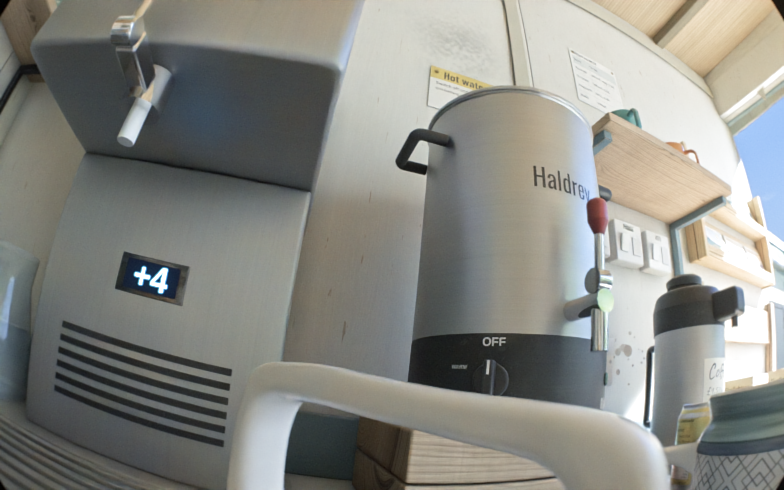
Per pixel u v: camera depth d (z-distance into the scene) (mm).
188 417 329
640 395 675
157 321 348
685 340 492
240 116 317
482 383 309
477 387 320
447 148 448
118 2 229
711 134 1099
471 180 405
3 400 272
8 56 407
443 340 367
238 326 370
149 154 381
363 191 650
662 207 773
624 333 705
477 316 353
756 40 899
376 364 573
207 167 403
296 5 265
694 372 463
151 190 384
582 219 378
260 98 294
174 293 360
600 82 932
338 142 666
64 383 296
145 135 346
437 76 767
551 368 321
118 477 208
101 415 300
